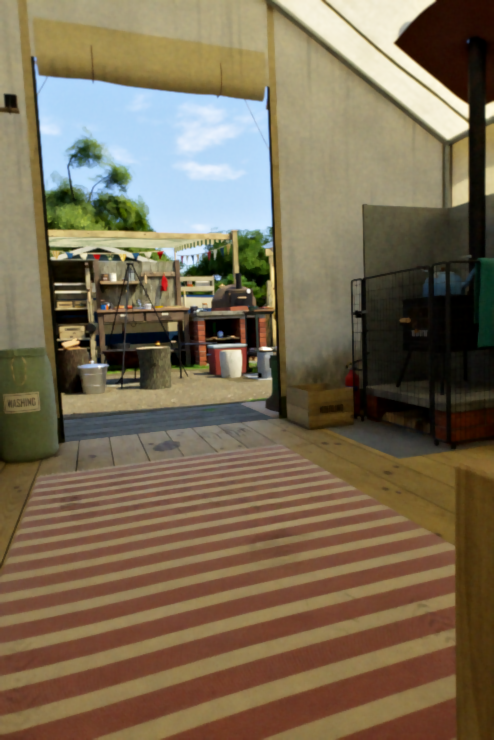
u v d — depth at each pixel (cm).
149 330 745.6
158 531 129.3
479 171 234.6
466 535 32.2
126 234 733.7
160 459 202.8
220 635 84.6
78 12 229.9
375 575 102.3
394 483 160.8
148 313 672.2
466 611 32.7
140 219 2394.3
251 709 68.0
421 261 275.4
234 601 94.9
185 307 689.6
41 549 121.6
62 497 159.5
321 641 81.9
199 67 250.2
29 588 103.0
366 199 289.0
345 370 291.9
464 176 292.5
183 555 115.0
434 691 69.8
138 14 238.7
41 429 210.7
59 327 640.1
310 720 65.7
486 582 30.8
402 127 292.2
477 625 31.9
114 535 128.0
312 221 277.7
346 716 66.1
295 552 114.0
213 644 82.3
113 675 75.9
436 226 277.1
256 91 261.6
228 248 814.7
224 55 254.0
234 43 255.2
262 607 92.5
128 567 110.3
